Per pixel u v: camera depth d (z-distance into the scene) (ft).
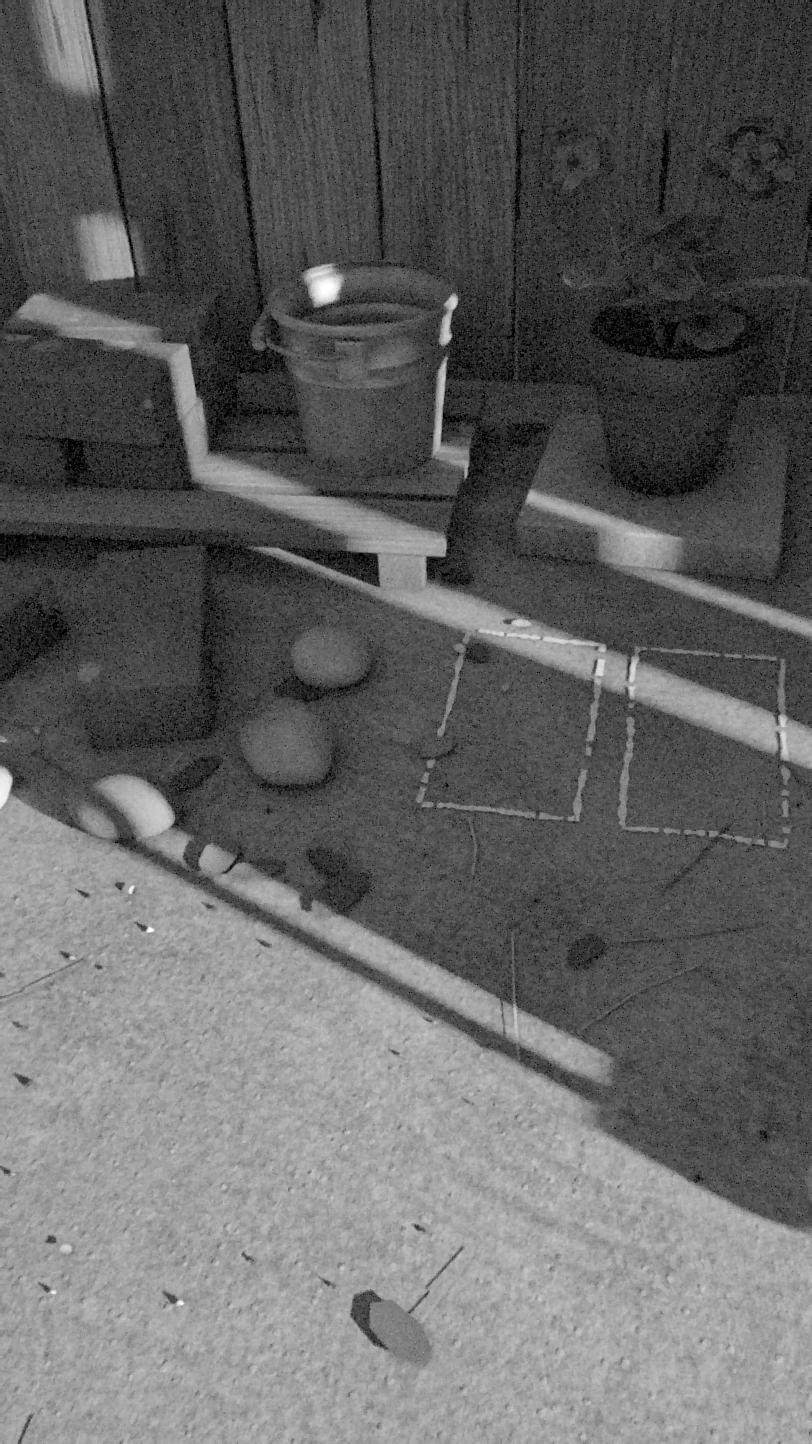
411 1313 1.885
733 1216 1.984
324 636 3.113
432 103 3.758
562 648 3.225
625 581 3.462
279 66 3.780
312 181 3.984
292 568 3.595
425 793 2.808
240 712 3.072
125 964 2.452
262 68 3.794
